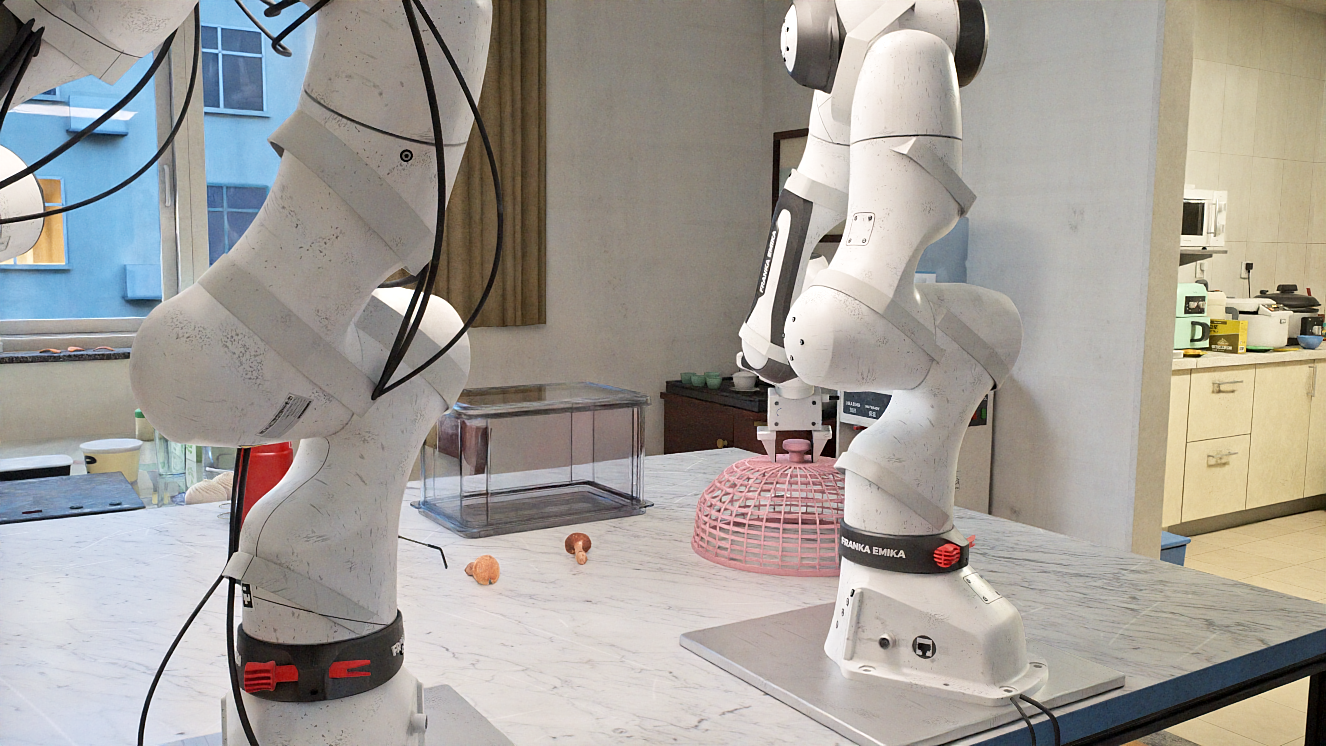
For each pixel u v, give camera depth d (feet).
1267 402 16.789
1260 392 16.657
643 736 3.215
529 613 4.286
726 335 13.558
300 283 2.321
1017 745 3.305
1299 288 20.449
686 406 12.581
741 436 11.708
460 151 2.395
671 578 4.766
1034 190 10.125
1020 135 10.228
